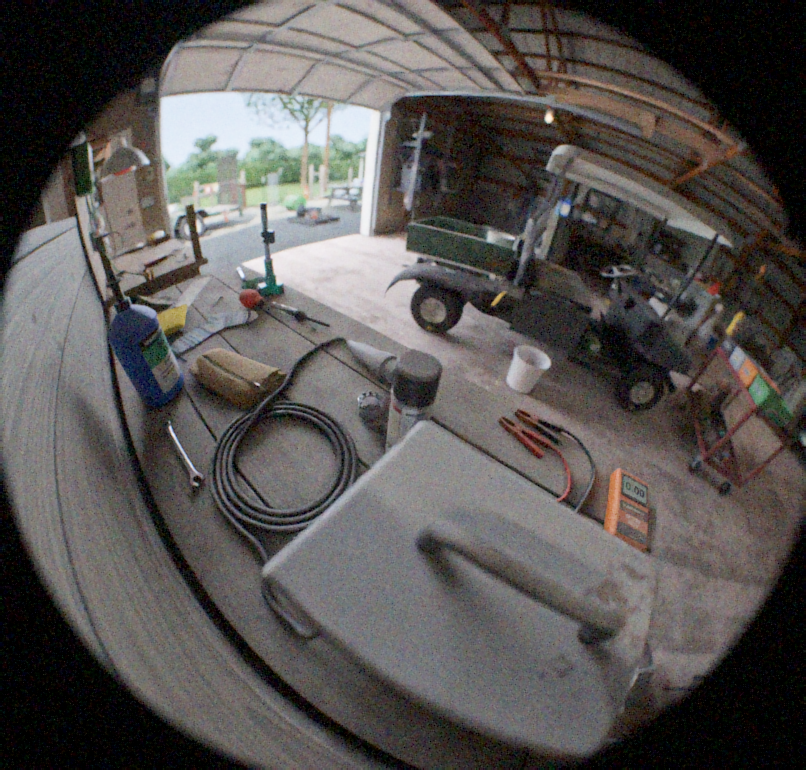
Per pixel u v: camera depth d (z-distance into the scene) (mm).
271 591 265
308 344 641
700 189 2843
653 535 356
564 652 118
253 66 1270
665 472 1493
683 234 3925
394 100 2801
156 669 75
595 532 191
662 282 3241
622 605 139
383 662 115
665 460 1580
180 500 320
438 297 2080
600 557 173
